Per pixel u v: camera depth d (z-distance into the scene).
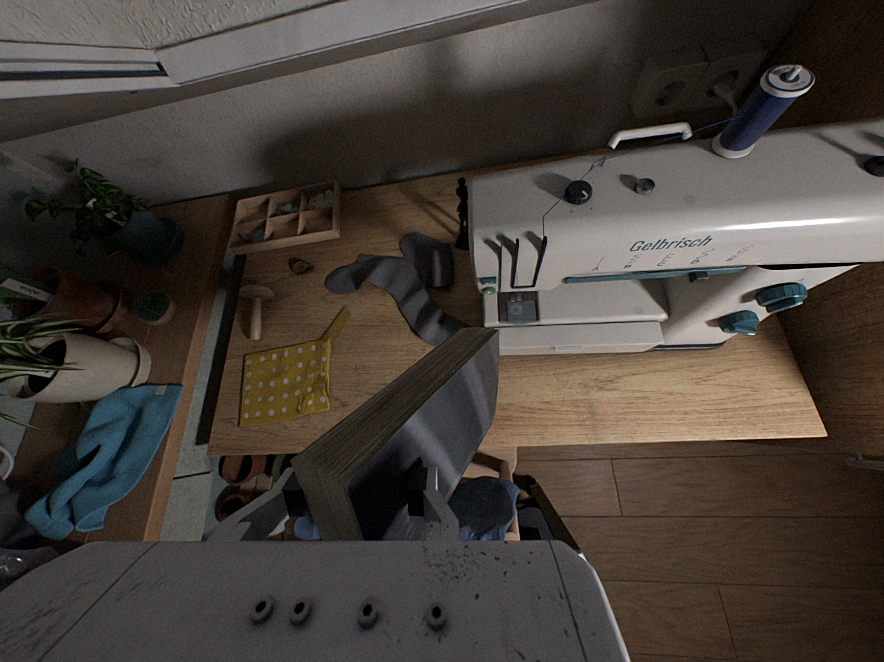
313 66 0.440
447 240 0.611
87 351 0.493
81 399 0.504
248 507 0.131
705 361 0.462
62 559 0.102
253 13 0.300
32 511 0.468
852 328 0.403
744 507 0.979
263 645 0.081
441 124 0.576
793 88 0.194
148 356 0.576
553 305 0.443
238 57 0.313
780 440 0.520
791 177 0.230
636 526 1.011
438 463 0.182
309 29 0.296
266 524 0.135
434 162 0.659
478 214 0.273
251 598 0.091
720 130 0.587
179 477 0.572
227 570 0.099
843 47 0.385
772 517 0.959
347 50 0.353
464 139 0.609
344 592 0.093
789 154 0.237
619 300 0.429
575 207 0.254
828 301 0.428
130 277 0.662
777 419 0.423
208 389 0.634
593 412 0.466
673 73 0.466
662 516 1.010
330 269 0.638
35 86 0.225
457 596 0.091
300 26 0.294
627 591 0.963
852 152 0.228
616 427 0.454
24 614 0.087
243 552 0.104
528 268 0.293
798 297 0.297
